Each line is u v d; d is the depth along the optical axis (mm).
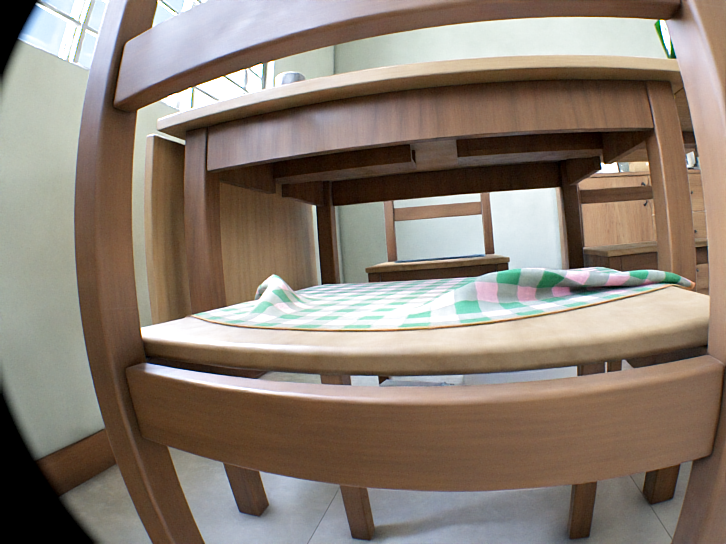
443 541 535
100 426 652
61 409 542
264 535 527
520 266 2783
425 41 2878
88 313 184
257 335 231
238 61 182
